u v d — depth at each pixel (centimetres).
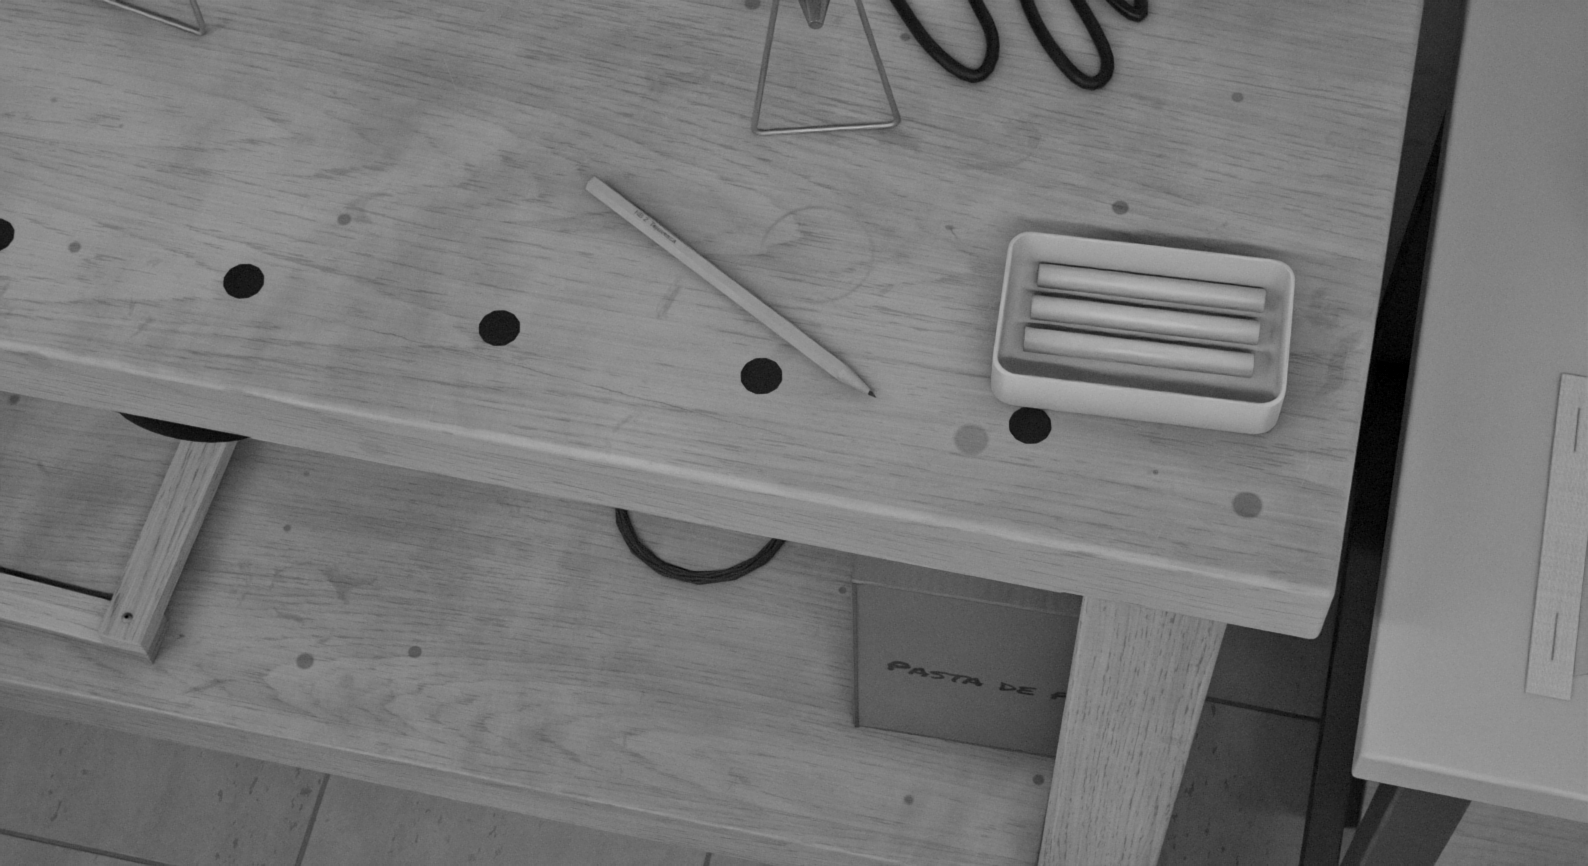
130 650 183.3
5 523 190.0
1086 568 116.5
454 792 187.1
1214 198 123.0
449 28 128.5
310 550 188.4
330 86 127.1
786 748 180.7
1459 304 131.6
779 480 116.9
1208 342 119.3
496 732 181.8
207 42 128.5
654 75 126.9
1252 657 209.4
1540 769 120.4
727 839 182.9
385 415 118.9
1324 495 115.9
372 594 186.7
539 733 181.7
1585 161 135.2
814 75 126.7
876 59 121.4
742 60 127.2
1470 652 123.1
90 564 188.4
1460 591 124.5
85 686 184.1
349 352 120.4
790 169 124.3
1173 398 115.1
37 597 185.3
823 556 187.2
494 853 203.6
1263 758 205.5
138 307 121.7
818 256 122.1
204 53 128.2
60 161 125.5
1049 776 179.3
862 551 120.1
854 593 161.6
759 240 122.6
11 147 126.0
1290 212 122.5
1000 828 177.7
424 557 188.0
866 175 124.0
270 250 123.0
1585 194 134.3
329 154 125.3
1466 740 121.1
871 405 118.5
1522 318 131.1
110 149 125.8
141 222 123.9
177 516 185.9
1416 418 128.7
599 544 188.1
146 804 206.1
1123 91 125.8
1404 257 188.2
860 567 160.4
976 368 119.2
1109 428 117.6
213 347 120.7
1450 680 122.5
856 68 126.8
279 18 129.0
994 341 119.8
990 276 121.4
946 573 160.0
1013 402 117.6
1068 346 118.0
